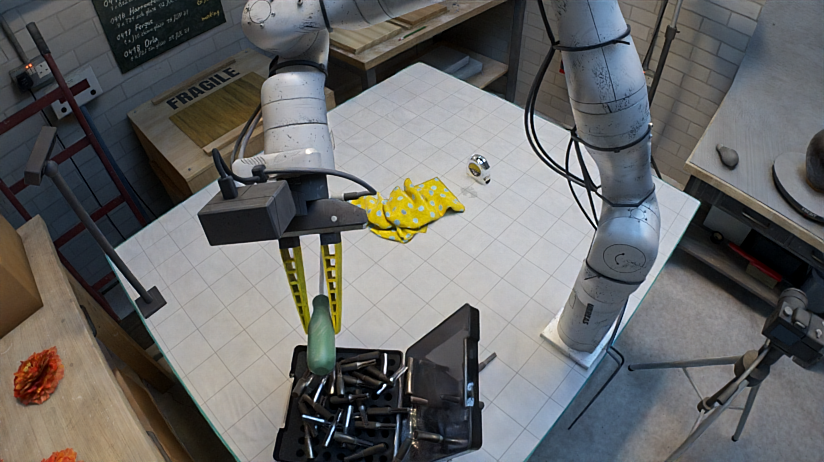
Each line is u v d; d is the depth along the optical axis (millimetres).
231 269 987
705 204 1961
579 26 460
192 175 1376
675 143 2175
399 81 1466
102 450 639
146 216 1935
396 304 918
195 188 1410
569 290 923
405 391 720
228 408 776
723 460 1348
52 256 927
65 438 647
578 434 1481
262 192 360
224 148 1456
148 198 1974
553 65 2450
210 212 346
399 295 932
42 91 1367
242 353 851
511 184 1133
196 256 1014
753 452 1348
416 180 1153
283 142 451
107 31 1442
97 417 678
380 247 1016
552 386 789
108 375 735
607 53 455
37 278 884
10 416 665
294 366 772
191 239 1049
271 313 911
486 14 2556
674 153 2212
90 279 1907
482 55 2722
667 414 1494
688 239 1830
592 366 809
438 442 603
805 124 1519
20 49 1219
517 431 739
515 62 2537
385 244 1021
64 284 873
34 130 1408
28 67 1256
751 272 1682
